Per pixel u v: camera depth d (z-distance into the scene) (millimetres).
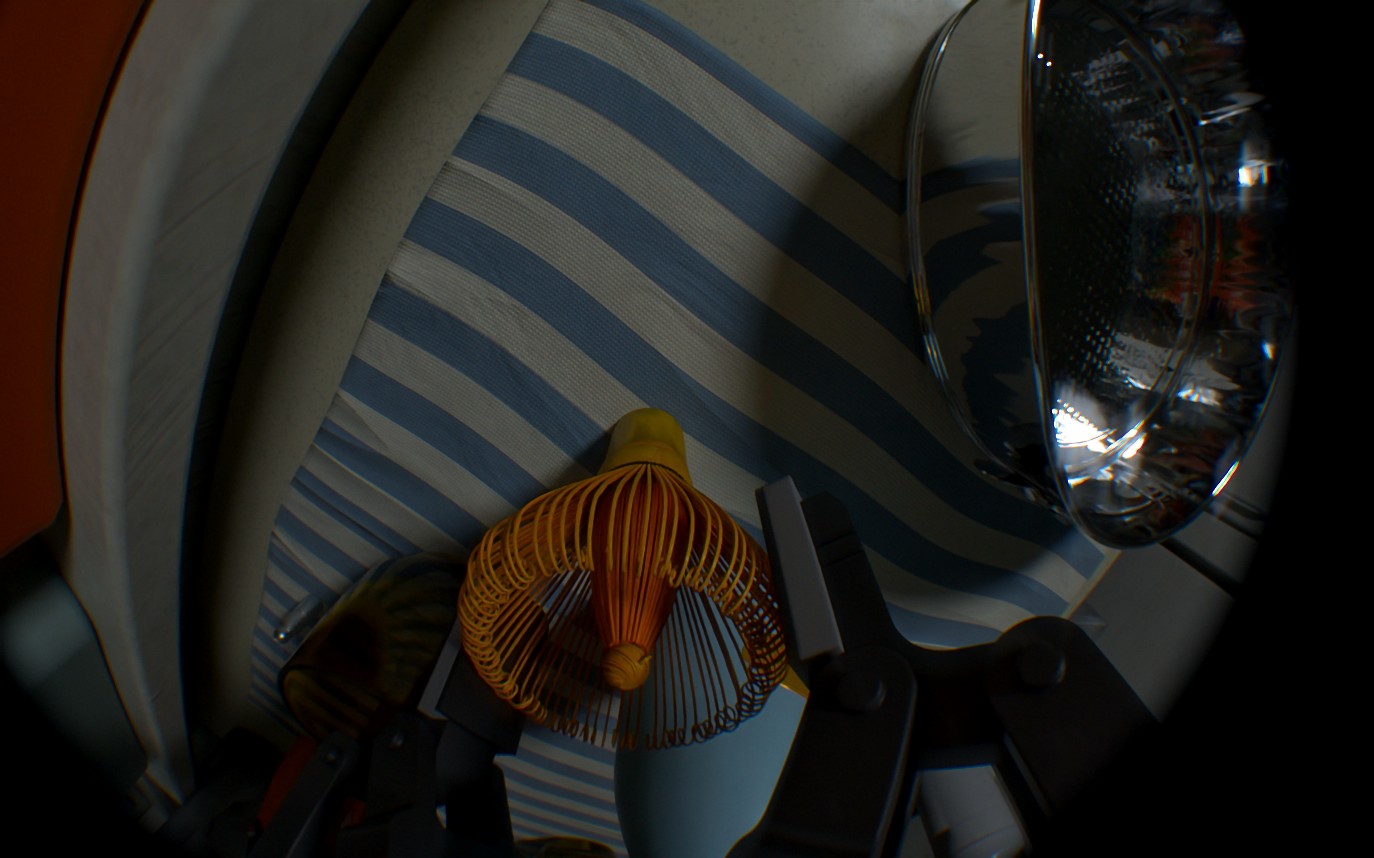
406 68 155
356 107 160
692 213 150
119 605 58
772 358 152
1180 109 101
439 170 159
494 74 152
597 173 151
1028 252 76
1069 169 121
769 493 72
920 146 126
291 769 189
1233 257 89
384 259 166
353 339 172
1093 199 120
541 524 94
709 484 161
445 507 175
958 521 150
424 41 153
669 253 152
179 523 73
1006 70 81
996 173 87
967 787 210
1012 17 79
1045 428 79
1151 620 387
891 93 136
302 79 53
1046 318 129
